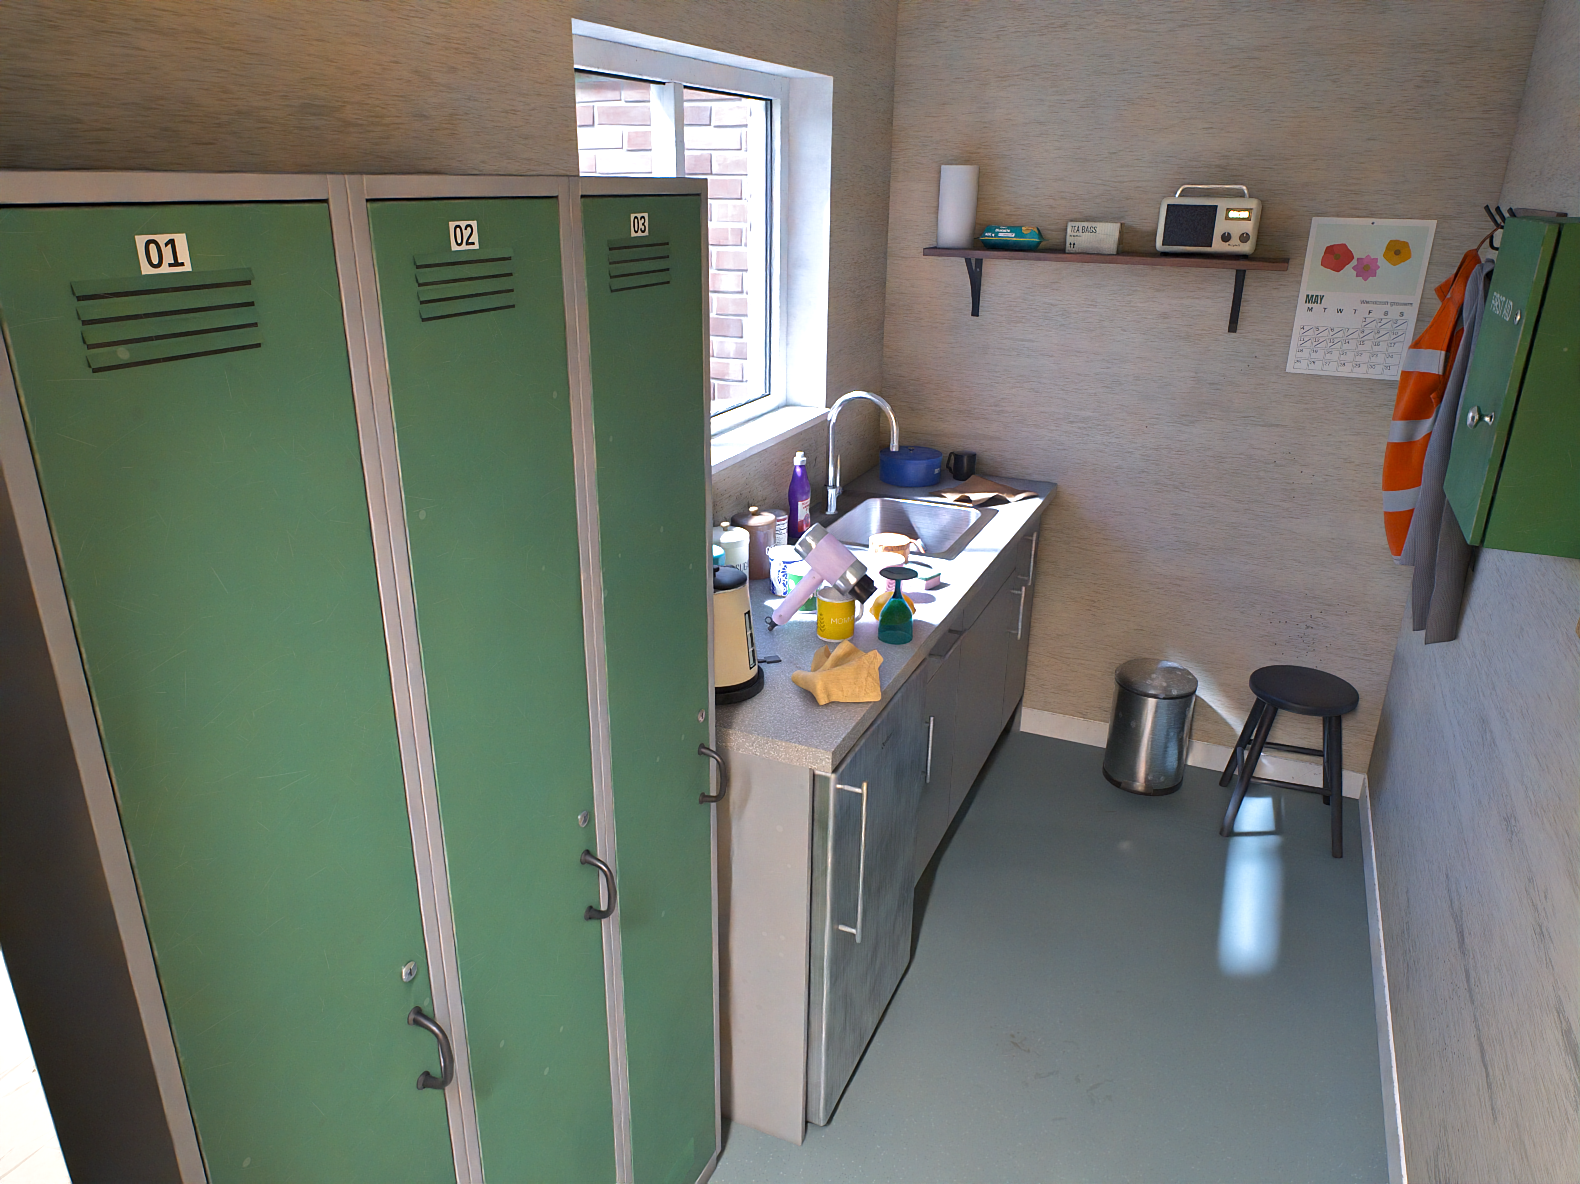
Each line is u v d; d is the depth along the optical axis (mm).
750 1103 2202
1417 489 2603
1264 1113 2278
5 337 701
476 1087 1317
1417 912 2331
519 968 1362
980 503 3272
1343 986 2643
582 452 1312
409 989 1172
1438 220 2882
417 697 1111
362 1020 1111
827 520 3080
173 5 1228
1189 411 3285
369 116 1506
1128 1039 2469
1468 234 2866
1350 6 2809
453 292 1064
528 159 1825
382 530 1030
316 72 1415
